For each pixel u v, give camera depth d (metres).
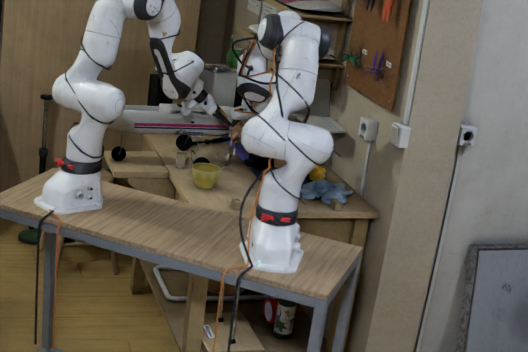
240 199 3.060
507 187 3.484
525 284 3.579
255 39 2.769
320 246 2.682
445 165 3.054
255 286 2.432
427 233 3.129
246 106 3.092
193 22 4.541
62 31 4.344
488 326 3.555
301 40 2.480
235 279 2.448
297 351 3.354
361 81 3.231
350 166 3.385
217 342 3.308
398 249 3.114
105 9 2.603
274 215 2.500
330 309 3.533
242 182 3.231
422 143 2.994
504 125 3.377
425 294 3.538
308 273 2.484
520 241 3.601
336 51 3.455
